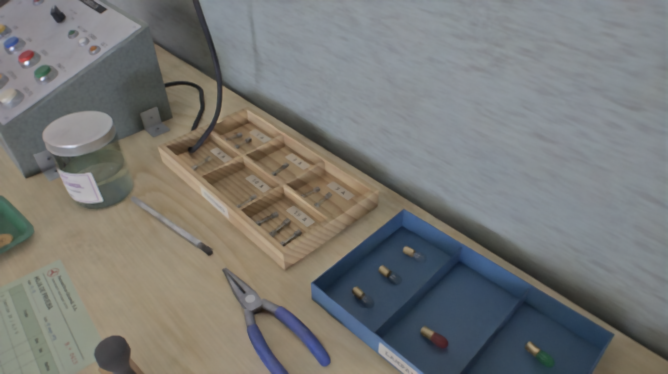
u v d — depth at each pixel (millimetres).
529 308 482
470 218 558
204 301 489
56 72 633
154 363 437
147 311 479
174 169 641
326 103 659
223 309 481
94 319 472
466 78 472
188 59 917
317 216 562
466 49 457
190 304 486
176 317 474
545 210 476
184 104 787
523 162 469
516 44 418
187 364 436
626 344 452
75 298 491
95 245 548
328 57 611
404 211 555
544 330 462
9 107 611
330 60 611
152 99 714
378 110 588
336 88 628
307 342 442
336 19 568
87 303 487
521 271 520
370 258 532
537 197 476
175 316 475
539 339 455
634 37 349
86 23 700
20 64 660
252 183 623
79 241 552
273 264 527
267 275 515
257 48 723
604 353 445
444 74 490
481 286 503
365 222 577
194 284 505
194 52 885
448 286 503
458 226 579
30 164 633
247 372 430
